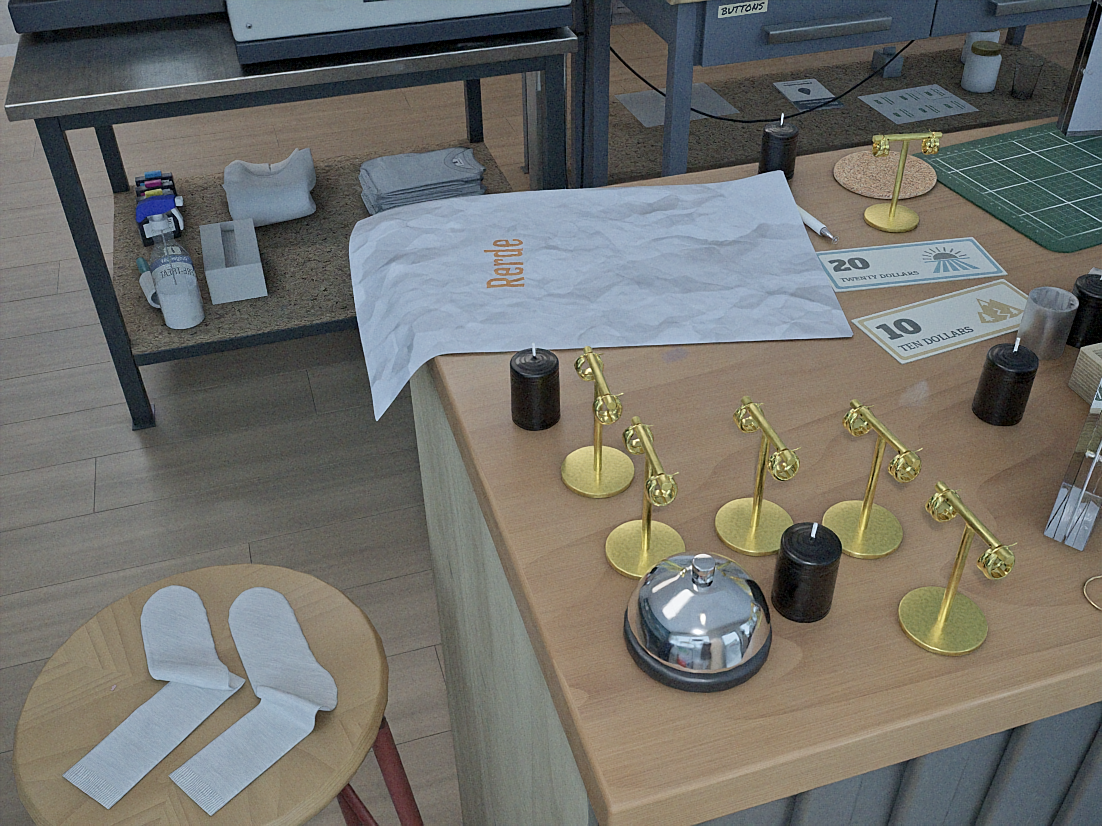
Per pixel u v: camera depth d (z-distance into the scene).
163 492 2.214
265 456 2.300
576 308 0.901
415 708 1.794
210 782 0.939
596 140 2.657
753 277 0.937
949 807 0.702
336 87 2.072
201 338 2.306
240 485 2.229
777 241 0.985
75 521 2.150
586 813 0.632
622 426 0.781
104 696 1.014
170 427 2.380
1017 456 0.751
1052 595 0.651
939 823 0.710
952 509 0.608
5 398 2.467
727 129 3.103
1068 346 0.854
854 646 0.622
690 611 0.586
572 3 2.601
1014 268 0.948
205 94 1.977
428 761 1.715
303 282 2.469
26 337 2.660
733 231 1.001
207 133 3.594
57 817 0.917
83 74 1.997
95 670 1.038
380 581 2.018
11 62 4.119
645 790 0.551
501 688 0.890
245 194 2.621
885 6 2.123
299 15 1.974
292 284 2.462
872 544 0.680
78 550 2.087
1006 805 0.726
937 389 0.812
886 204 1.033
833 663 0.613
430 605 1.969
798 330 0.871
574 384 0.821
